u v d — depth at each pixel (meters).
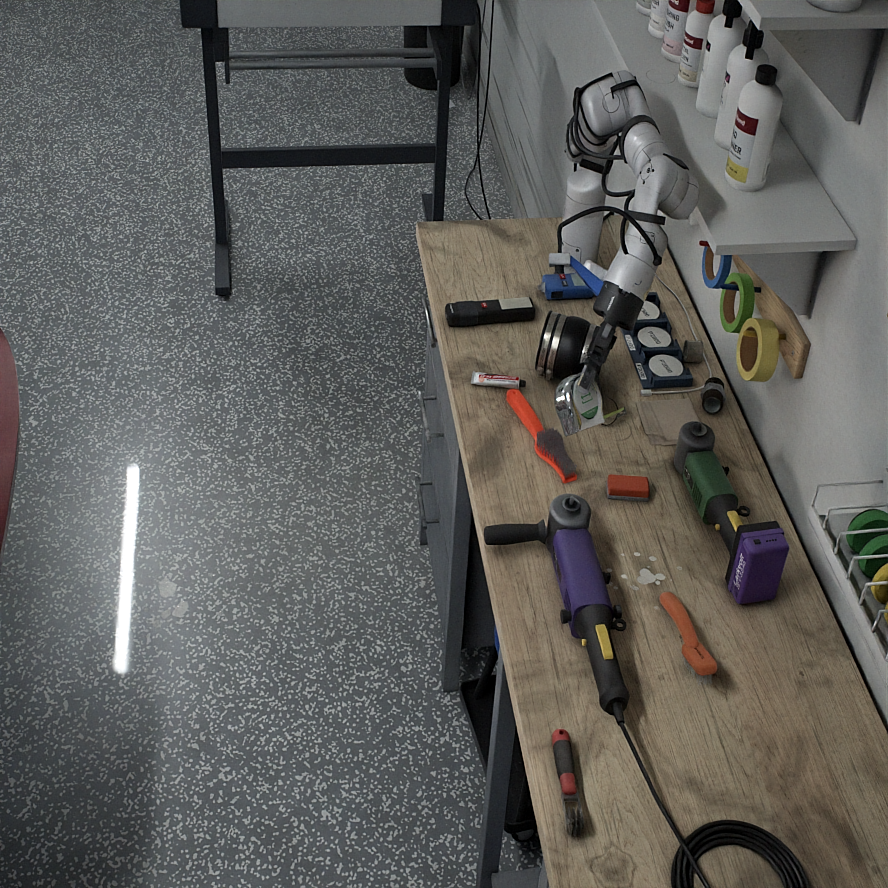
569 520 2.185
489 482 2.376
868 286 2.049
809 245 2.070
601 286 2.058
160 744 3.033
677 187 2.024
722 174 2.204
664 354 2.672
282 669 3.213
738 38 2.258
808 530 2.323
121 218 4.642
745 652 2.118
